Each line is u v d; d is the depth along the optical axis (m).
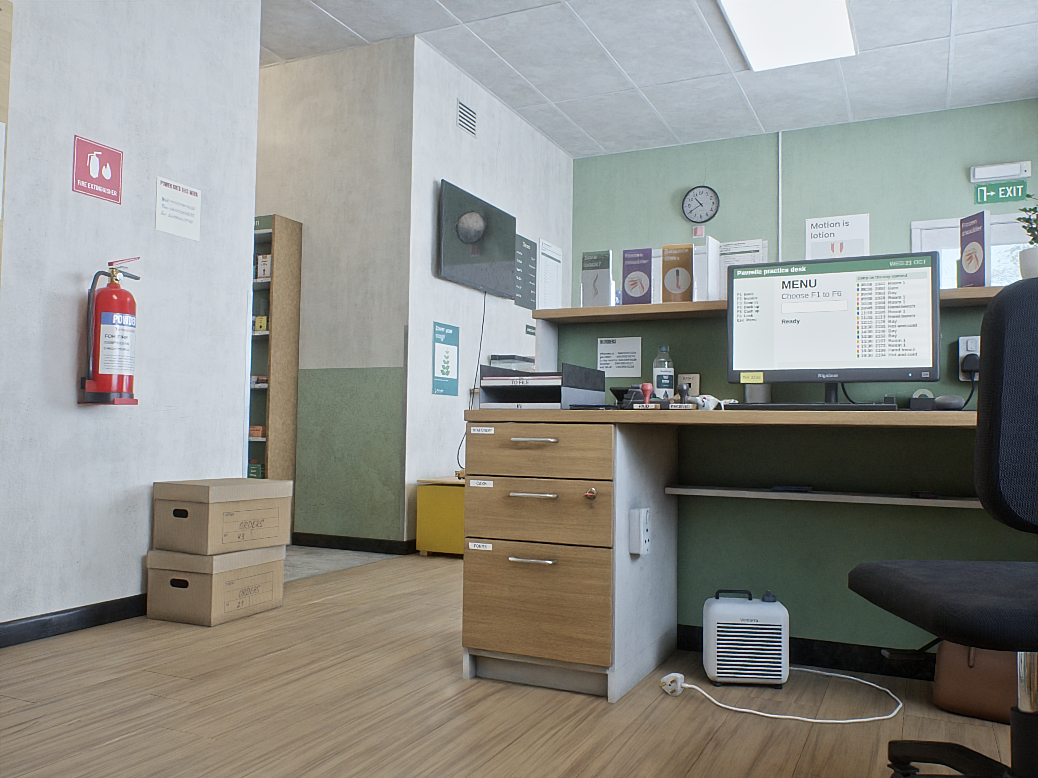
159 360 3.142
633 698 2.191
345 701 2.133
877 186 5.862
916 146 5.769
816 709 2.125
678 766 1.750
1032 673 1.350
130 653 2.549
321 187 4.963
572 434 2.216
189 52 3.281
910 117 5.794
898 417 1.884
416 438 4.722
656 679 2.362
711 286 2.624
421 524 4.573
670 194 6.492
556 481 2.229
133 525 3.034
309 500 4.888
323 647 2.651
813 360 2.291
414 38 4.735
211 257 3.375
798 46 4.740
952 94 5.454
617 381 2.817
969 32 4.615
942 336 2.409
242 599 3.039
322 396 4.885
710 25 4.577
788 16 4.400
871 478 2.470
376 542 4.662
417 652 2.609
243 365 3.529
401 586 3.688
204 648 2.618
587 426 2.199
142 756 1.762
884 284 2.225
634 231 6.601
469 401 5.235
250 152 3.574
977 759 1.446
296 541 4.897
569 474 2.214
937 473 2.397
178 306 3.224
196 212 3.304
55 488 2.764
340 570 4.076
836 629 2.490
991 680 2.050
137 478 3.051
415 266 4.725
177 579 3.137
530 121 6.043
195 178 3.304
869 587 1.438
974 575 1.390
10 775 1.657
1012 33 4.617
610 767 1.740
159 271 3.145
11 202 2.637
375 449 4.710
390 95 4.785
